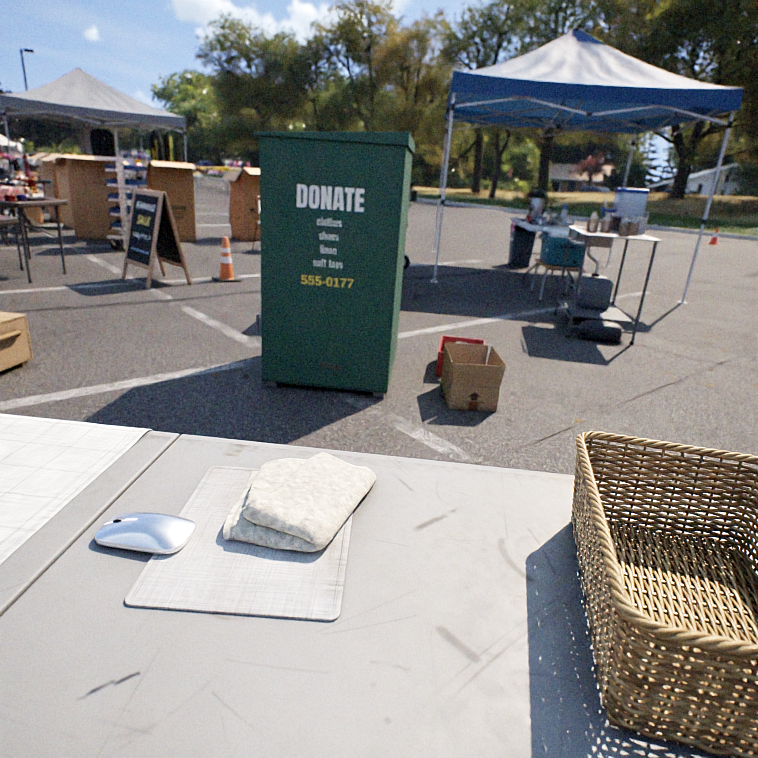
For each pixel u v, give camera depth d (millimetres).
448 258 8901
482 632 549
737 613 599
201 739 427
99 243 7830
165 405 2764
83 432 880
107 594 562
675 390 3517
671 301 6566
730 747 432
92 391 2867
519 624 562
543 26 36255
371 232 2738
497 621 564
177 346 3668
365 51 47648
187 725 437
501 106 8518
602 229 4552
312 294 2876
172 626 529
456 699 475
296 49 46708
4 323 2951
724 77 27104
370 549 659
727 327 5407
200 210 14777
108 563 605
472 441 2616
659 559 669
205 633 524
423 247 10134
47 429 883
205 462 825
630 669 428
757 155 26948
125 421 2565
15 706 442
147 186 7642
